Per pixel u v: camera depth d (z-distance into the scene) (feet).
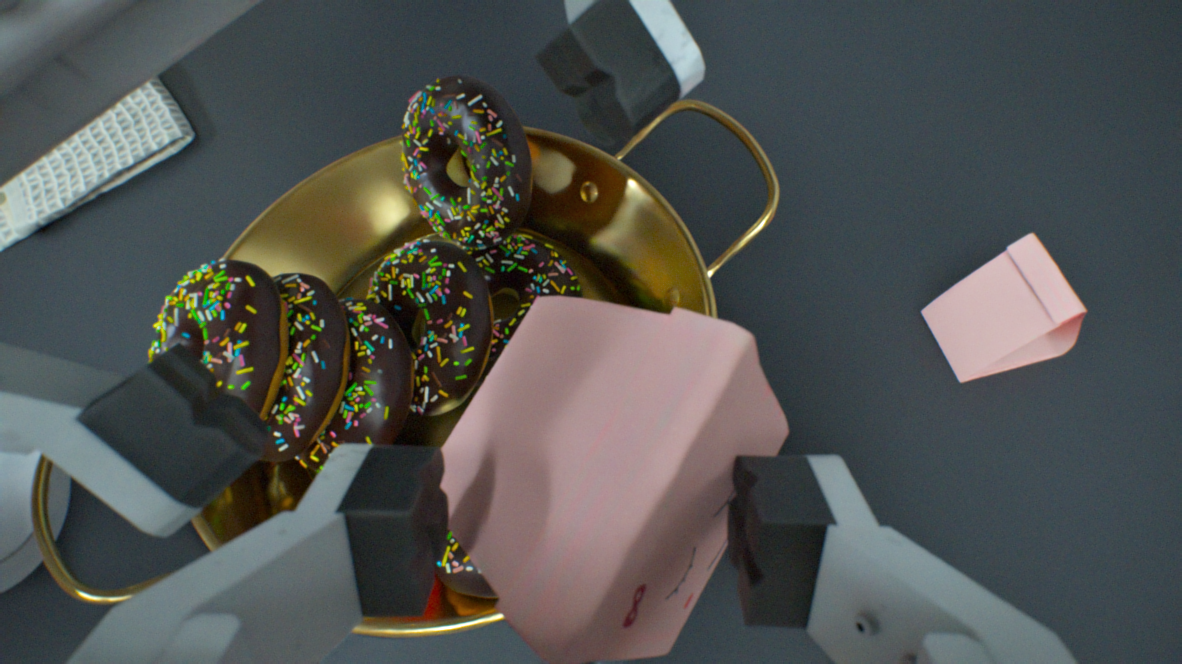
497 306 1.317
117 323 1.397
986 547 1.038
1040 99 1.411
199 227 1.491
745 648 1.009
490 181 1.140
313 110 1.620
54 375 0.276
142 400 0.259
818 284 1.270
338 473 0.296
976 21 1.528
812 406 1.166
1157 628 0.967
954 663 0.208
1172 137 1.336
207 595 0.228
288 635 0.262
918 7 1.567
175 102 1.650
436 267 1.106
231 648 0.212
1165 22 1.470
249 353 0.934
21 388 0.251
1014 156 1.354
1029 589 1.006
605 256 1.286
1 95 0.283
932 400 1.149
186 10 0.301
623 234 1.250
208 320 0.964
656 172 1.429
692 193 1.395
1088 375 1.141
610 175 1.245
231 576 0.237
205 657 0.206
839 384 1.178
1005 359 1.143
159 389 0.261
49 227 1.537
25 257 1.504
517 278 1.235
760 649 1.007
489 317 1.098
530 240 1.276
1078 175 1.319
